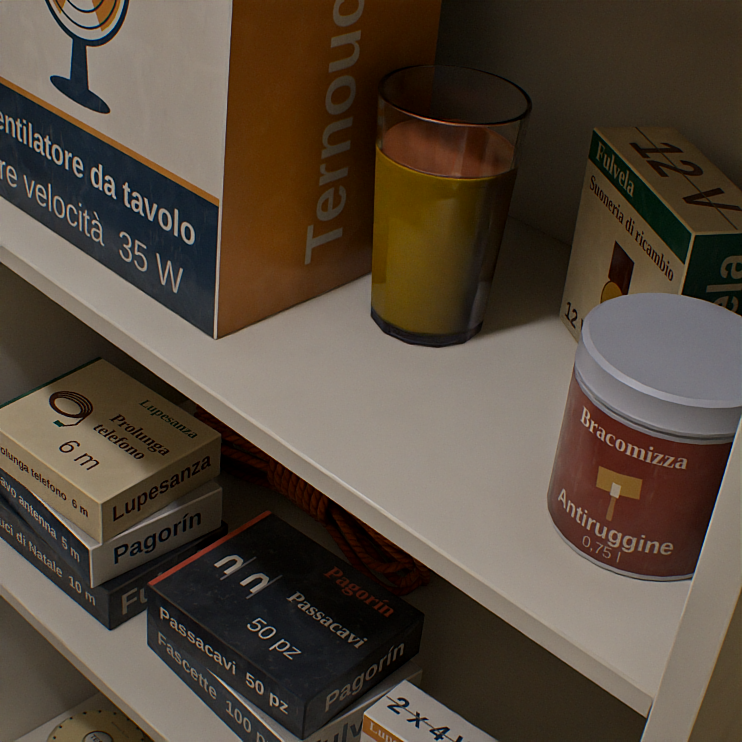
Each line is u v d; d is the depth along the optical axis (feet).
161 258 2.701
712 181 2.471
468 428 2.507
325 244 2.782
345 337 2.721
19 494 3.538
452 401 2.573
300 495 3.761
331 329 2.741
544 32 2.970
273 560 3.347
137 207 2.700
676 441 2.048
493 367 2.681
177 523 3.498
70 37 2.668
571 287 2.782
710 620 1.842
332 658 3.091
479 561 2.208
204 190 2.527
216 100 2.412
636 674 2.023
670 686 1.938
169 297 2.728
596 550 2.206
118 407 3.580
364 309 2.815
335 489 2.362
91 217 2.833
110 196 2.756
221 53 2.358
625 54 2.840
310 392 2.555
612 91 2.899
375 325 2.768
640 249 2.478
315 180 2.669
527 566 2.207
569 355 2.742
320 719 3.063
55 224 2.947
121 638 3.438
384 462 2.401
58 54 2.719
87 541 3.336
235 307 2.668
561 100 3.005
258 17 2.359
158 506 3.447
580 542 2.224
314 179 2.666
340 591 3.277
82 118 2.734
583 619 2.115
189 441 3.489
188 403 4.303
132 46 2.533
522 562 2.215
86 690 4.610
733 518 1.755
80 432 3.477
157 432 3.508
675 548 2.161
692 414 2.019
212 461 3.548
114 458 3.403
